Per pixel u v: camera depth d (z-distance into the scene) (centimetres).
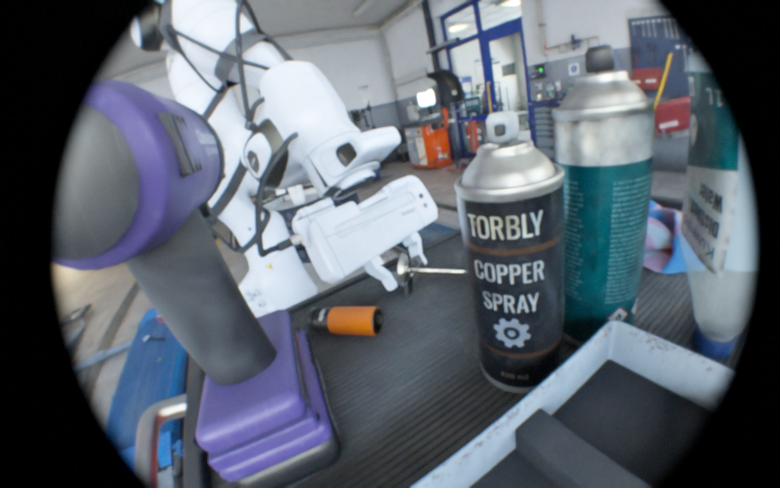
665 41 276.7
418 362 28.6
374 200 37.4
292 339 22.9
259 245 30.5
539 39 408.3
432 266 44.8
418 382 26.4
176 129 10.6
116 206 8.4
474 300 22.3
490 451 16.8
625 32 311.7
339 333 33.7
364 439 22.4
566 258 23.5
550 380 18.1
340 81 708.4
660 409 17.6
